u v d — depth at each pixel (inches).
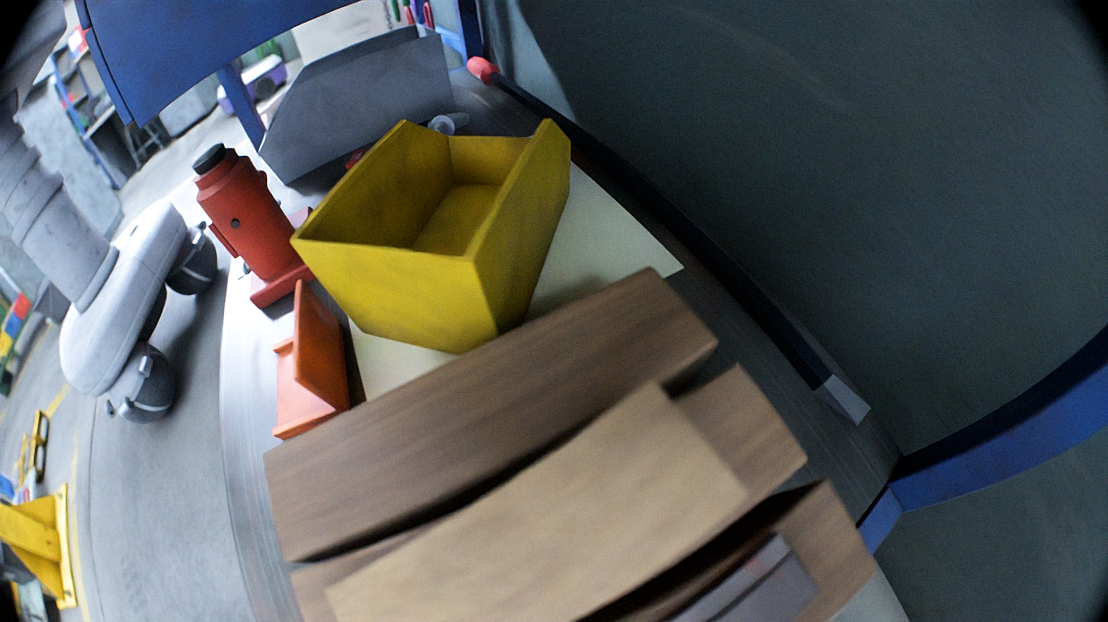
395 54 16.98
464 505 8.01
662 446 5.48
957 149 5.16
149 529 12.92
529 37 22.48
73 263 9.70
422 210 14.45
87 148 45.60
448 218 15.18
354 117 18.73
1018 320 4.80
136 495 14.10
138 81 5.45
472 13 23.86
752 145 12.31
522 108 21.65
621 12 13.90
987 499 6.20
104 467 14.56
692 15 10.85
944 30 3.51
